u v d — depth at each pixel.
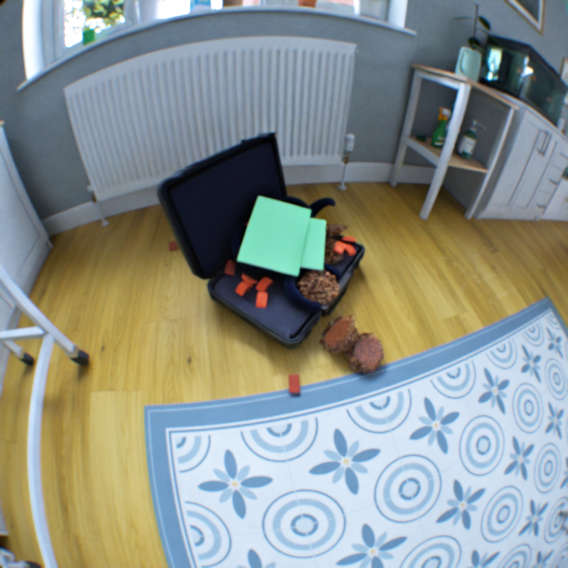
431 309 0.808
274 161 0.818
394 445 0.528
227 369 0.655
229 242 0.773
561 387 0.560
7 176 0.516
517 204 1.182
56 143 0.699
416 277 0.901
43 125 0.591
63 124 0.653
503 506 0.346
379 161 1.294
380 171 1.332
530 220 1.387
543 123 0.695
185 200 0.596
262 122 0.901
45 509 0.245
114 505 0.355
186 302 0.788
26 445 0.359
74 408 0.504
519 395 0.577
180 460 0.480
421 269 0.930
